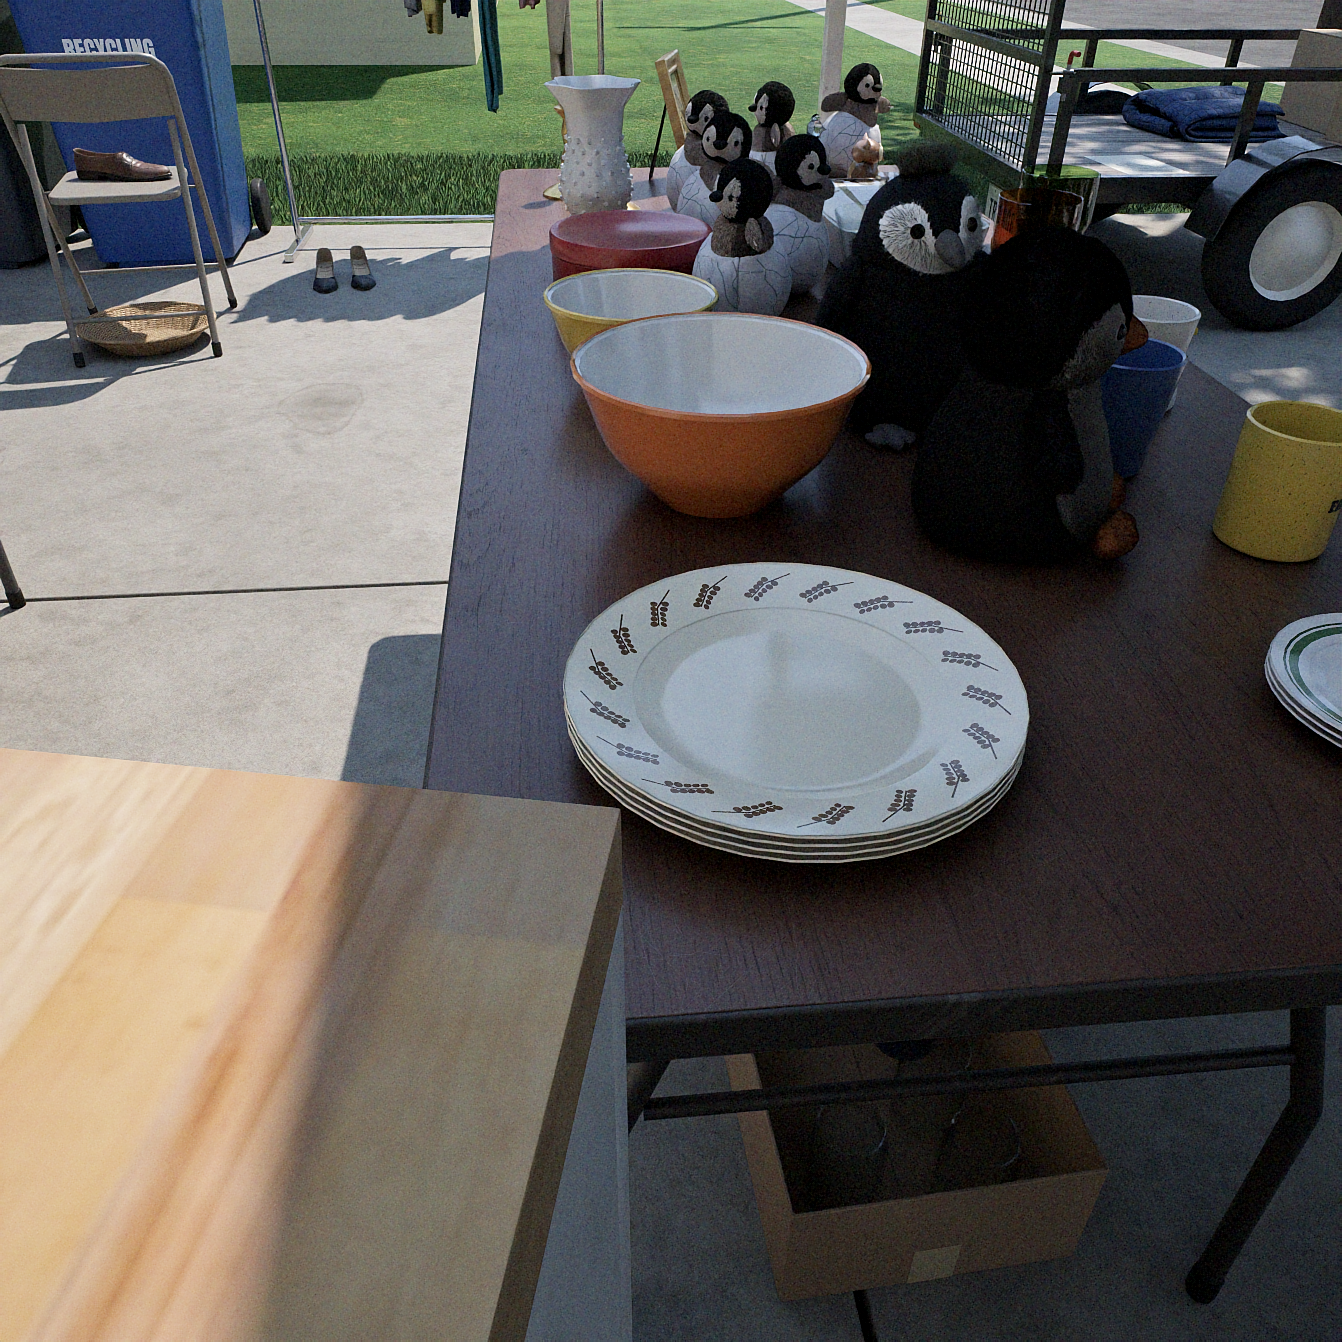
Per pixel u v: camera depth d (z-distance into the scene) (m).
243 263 4.108
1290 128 4.190
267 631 2.063
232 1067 0.240
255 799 0.310
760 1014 0.481
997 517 0.776
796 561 0.806
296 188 5.125
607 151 1.450
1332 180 3.291
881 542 0.832
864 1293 1.103
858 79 1.815
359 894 0.281
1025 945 0.512
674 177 1.600
